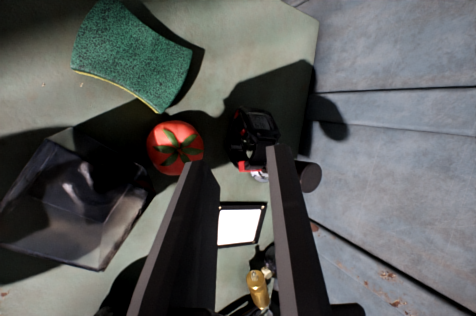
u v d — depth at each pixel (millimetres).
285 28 271
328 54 298
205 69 231
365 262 244
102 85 187
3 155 162
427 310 189
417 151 206
